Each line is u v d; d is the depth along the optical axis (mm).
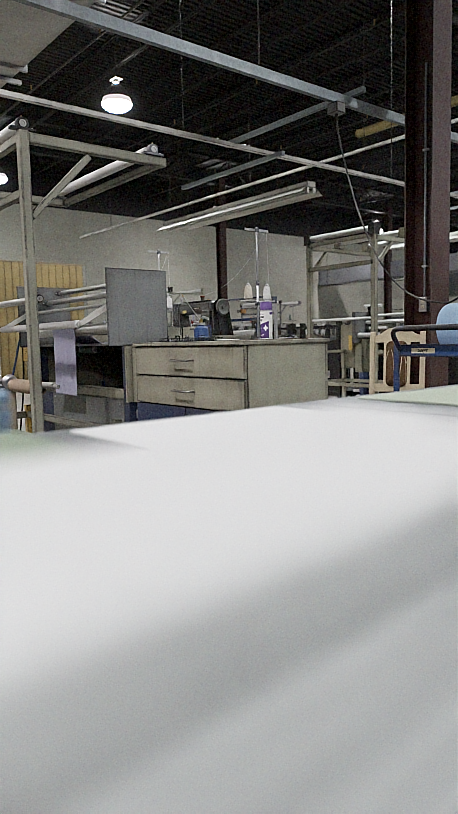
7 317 13460
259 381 2882
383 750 140
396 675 142
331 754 124
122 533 118
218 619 100
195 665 100
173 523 123
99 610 91
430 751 154
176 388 3252
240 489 151
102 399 3886
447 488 162
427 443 215
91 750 87
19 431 3507
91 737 87
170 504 139
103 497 151
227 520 125
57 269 14099
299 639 118
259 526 123
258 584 107
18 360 13667
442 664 154
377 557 137
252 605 106
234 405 2899
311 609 121
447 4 4798
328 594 125
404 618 145
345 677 125
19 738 81
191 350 3124
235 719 107
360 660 129
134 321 3618
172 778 95
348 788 129
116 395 3757
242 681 115
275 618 115
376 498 146
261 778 111
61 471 177
